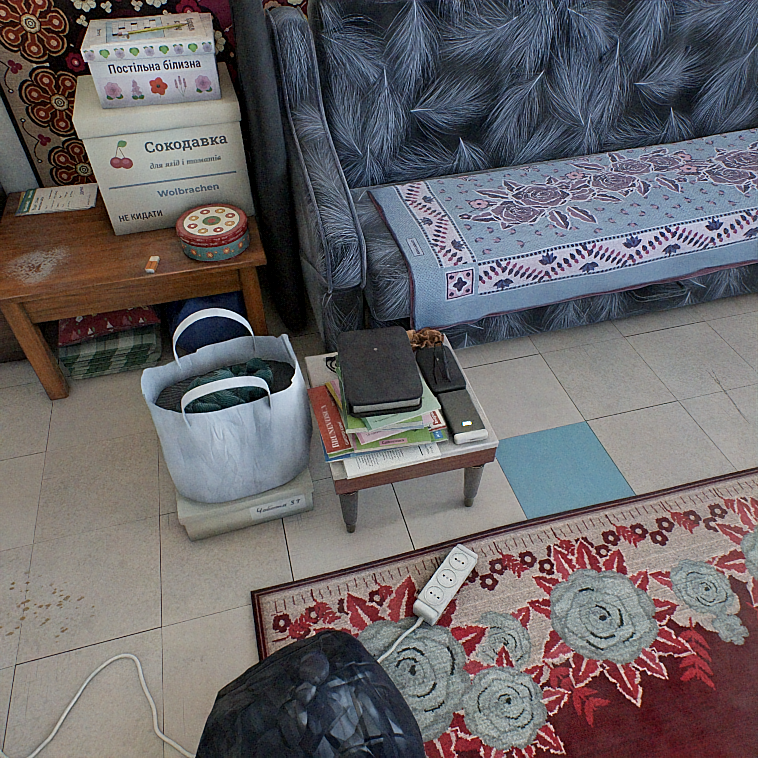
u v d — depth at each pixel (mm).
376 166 2037
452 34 1881
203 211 1782
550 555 1527
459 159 2095
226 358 1473
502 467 1723
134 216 1808
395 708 1087
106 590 1484
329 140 1783
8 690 1331
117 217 1797
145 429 1835
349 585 1477
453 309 1777
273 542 1567
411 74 1923
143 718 1288
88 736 1267
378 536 1575
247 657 1370
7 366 2031
